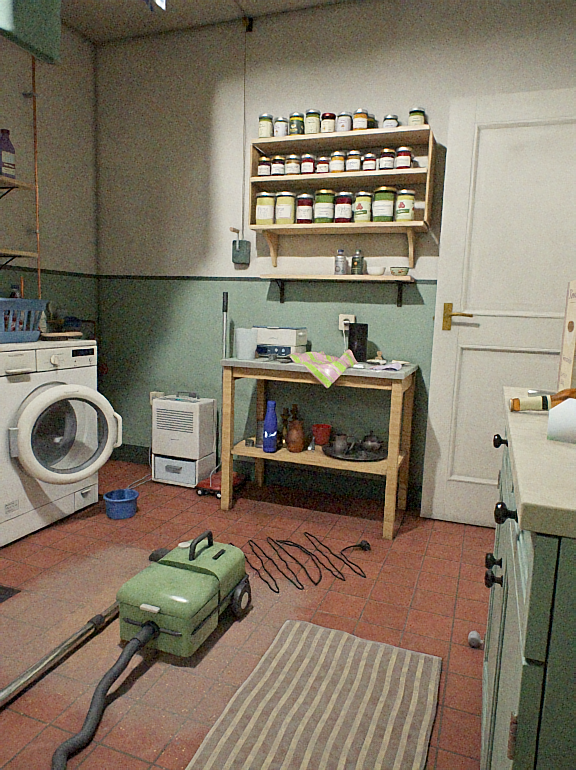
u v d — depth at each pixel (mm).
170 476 3092
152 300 3332
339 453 2664
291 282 3001
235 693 1429
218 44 2988
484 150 2451
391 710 1392
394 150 2572
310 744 1274
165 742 1274
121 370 3475
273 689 1453
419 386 2820
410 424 2788
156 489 3028
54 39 1879
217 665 1555
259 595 1944
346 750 1260
